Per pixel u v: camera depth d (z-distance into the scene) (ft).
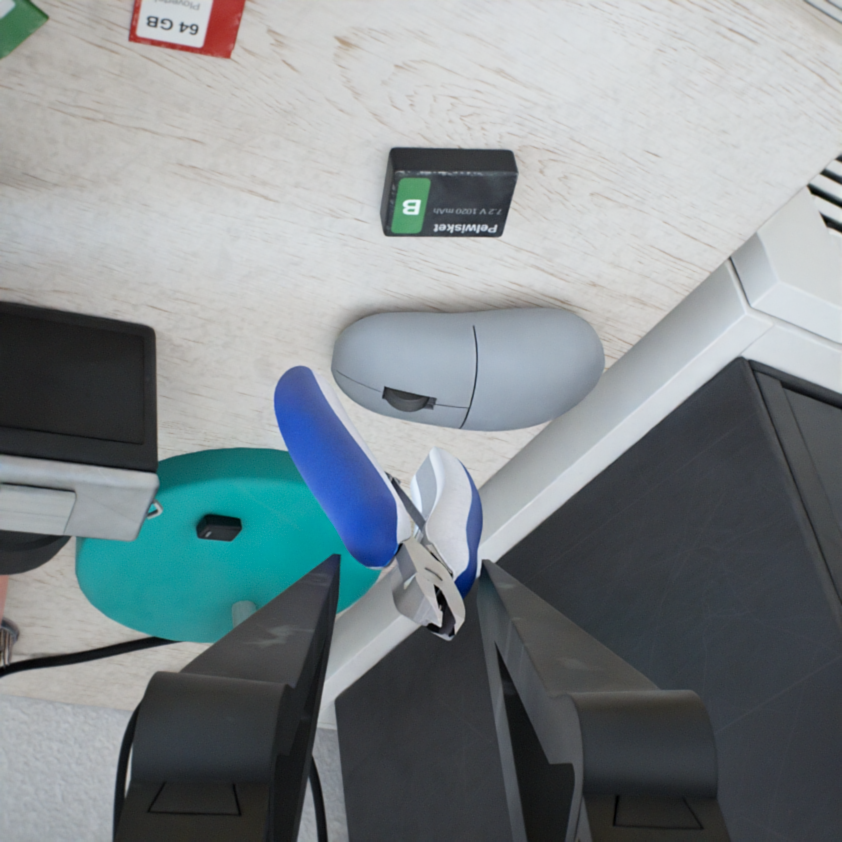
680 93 1.421
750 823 1.598
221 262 1.533
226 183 1.435
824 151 1.524
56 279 1.518
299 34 1.290
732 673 1.682
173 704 0.572
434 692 2.256
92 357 1.523
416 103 1.381
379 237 1.537
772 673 1.626
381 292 1.615
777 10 1.359
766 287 1.740
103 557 1.889
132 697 2.431
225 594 2.026
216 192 1.443
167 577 1.960
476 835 2.058
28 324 1.514
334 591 0.784
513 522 2.110
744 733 1.641
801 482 1.701
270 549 1.936
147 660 2.320
